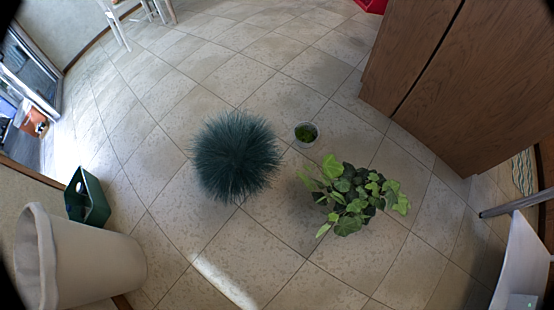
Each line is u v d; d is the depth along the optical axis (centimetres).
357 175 59.2
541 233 39.3
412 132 77.3
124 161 74.5
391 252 58.2
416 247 57.9
